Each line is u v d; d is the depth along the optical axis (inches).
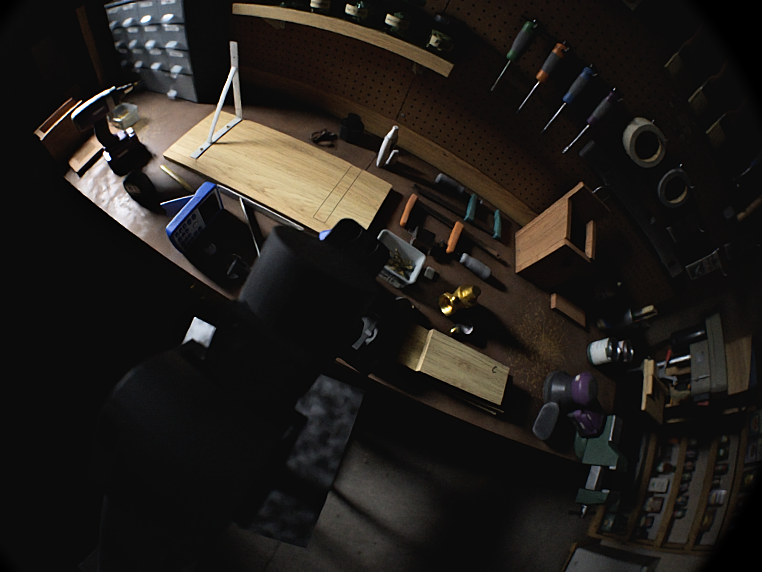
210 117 24.70
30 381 31.73
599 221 22.46
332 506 43.82
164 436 2.60
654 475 40.07
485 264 26.56
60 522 20.72
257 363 4.31
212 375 4.58
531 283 27.53
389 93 23.73
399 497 47.00
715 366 12.97
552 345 25.43
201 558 32.11
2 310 32.24
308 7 16.71
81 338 41.12
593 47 9.49
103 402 38.63
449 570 40.91
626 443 37.72
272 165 23.90
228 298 19.71
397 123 26.88
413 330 20.62
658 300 23.20
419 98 22.85
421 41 17.25
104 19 17.37
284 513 17.63
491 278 26.14
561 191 22.98
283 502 18.01
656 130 9.67
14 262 37.56
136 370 2.92
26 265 39.35
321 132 26.71
